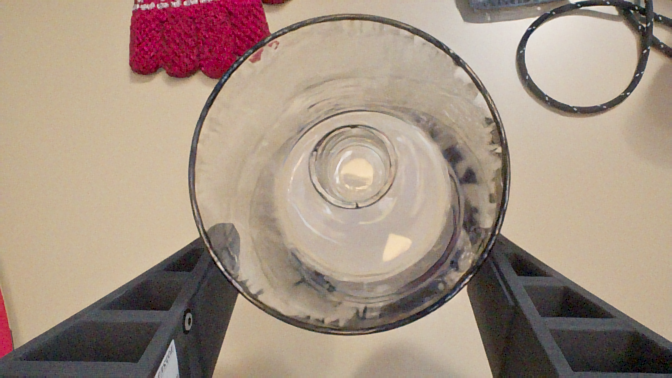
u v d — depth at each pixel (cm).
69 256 34.2
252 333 32.7
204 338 10.5
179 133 36.6
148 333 9.4
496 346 10.8
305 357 32.2
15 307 33.3
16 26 39.1
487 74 37.6
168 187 35.5
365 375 31.9
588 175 35.4
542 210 34.7
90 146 36.4
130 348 9.5
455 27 38.8
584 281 33.4
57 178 35.7
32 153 36.3
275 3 39.1
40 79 37.9
